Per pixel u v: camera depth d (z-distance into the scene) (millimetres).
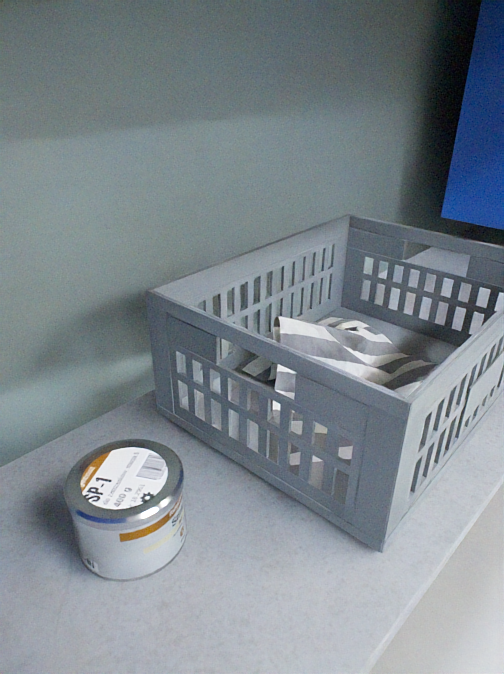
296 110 837
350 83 916
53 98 552
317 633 393
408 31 993
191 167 720
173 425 612
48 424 691
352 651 381
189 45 652
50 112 555
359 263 820
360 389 394
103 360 722
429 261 1103
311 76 836
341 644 386
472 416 555
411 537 472
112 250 671
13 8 497
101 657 376
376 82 973
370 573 439
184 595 420
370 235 788
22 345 624
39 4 512
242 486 526
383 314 824
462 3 1104
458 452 550
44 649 381
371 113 995
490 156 1005
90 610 408
